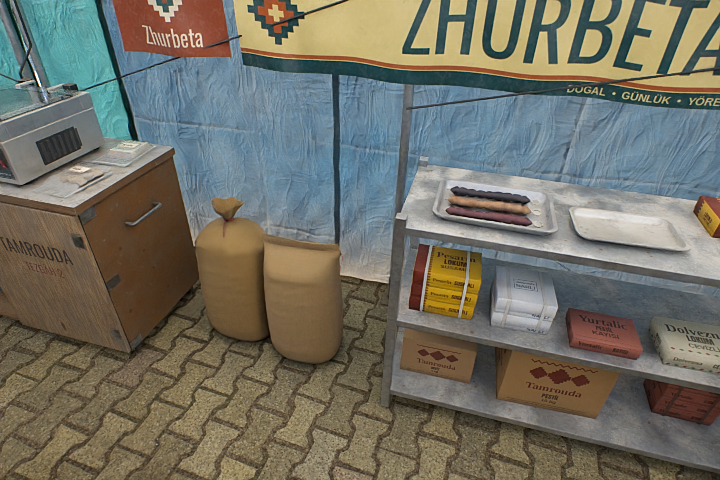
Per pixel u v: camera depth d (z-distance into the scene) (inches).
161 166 77.70
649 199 61.11
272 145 87.67
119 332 74.50
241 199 97.53
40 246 67.65
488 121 73.51
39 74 88.79
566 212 57.49
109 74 87.83
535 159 75.05
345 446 68.05
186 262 90.04
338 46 69.51
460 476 64.45
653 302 66.75
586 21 59.21
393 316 62.01
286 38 71.51
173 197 82.42
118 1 75.61
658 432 65.83
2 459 64.71
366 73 70.61
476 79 66.75
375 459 66.46
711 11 54.87
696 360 55.01
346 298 96.46
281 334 75.91
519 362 64.53
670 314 64.61
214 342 84.84
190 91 85.74
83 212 63.08
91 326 76.32
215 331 87.23
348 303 95.12
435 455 67.05
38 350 82.05
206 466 64.77
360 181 86.79
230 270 73.94
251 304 78.00
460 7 61.91
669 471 65.65
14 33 85.84
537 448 68.34
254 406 73.50
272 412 72.63
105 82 85.05
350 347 84.80
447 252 63.79
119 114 92.88
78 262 67.22
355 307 93.99
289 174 90.88
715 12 54.85
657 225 55.10
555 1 58.72
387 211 89.12
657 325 59.28
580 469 65.67
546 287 60.80
